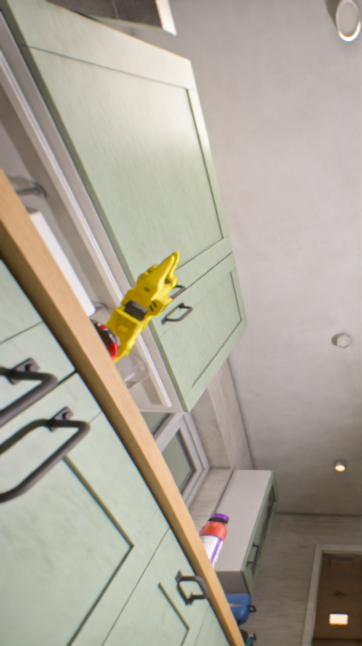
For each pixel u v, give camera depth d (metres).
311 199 1.712
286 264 1.914
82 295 0.854
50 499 0.435
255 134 1.569
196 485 2.356
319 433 2.809
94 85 0.815
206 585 0.866
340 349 2.268
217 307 1.429
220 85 1.482
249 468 2.990
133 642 0.631
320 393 2.525
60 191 0.790
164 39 1.417
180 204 1.142
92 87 0.809
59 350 0.422
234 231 1.817
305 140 1.574
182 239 1.154
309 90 1.477
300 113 1.520
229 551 2.112
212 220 1.367
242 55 1.428
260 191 1.700
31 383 0.393
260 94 1.491
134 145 0.934
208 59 1.440
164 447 1.962
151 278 0.626
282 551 3.278
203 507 2.289
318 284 1.982
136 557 0.596
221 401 2.276
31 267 0.368
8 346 0.369
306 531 3.441
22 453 0.390
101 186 0.816
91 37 0.804
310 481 3.238
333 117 1.524
